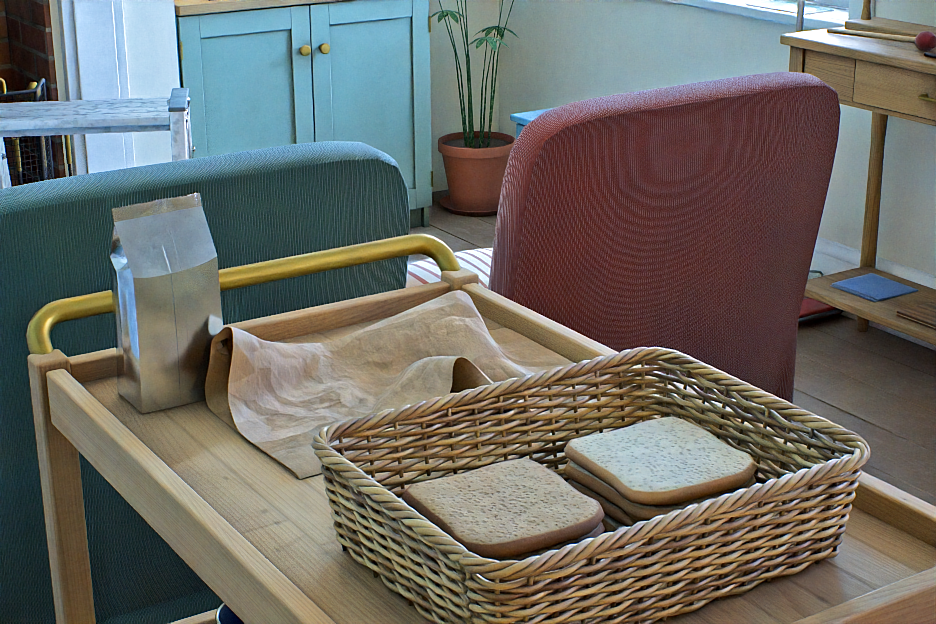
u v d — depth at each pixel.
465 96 5.350
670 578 1.009
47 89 4.178
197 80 4.383
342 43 4.609
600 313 2.317
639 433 1.172
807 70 3.629
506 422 1.349
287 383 1.415
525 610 0.944
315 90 4.595
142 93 4.289
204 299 1.370
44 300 1.791
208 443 1.311
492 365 1.418
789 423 1.152
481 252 2.860
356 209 1.988
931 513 1.131
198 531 1.134
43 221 1.763
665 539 0.992
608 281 2.294
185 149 3.043
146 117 3.042
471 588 0.949
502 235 2.220
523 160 2.158
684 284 2.383
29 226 1.756
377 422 1.141
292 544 1.139
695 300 2.414
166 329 1.357
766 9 4.169
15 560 1.944
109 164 4.250
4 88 3.672
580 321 2.307
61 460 1.445
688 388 1.362
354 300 1.592
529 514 1.047
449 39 5.251
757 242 2.443
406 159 4.845
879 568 1.099
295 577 1.093
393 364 1.459
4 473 1.875
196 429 1.338
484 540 1.014
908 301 3.712
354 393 1.396
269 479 1.244
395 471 1.159
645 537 0.973
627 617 1.007
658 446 1.149
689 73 4.540
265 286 1.940
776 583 1.080
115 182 1.809
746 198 2.383
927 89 3.330
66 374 1.403
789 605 1.052
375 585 1.081
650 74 4.693
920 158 3.853
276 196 1.914
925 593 1.031
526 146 2.160
